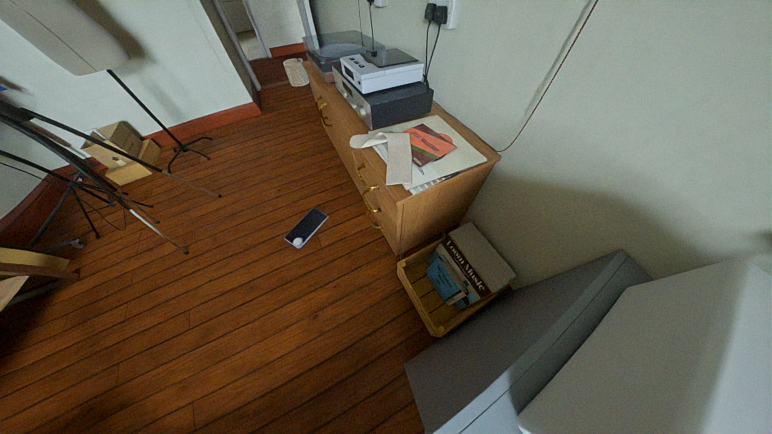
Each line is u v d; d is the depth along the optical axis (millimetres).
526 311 496
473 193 807
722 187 256
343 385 791
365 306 978
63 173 1351
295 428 698
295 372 808
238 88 1729
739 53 202
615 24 296
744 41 197
